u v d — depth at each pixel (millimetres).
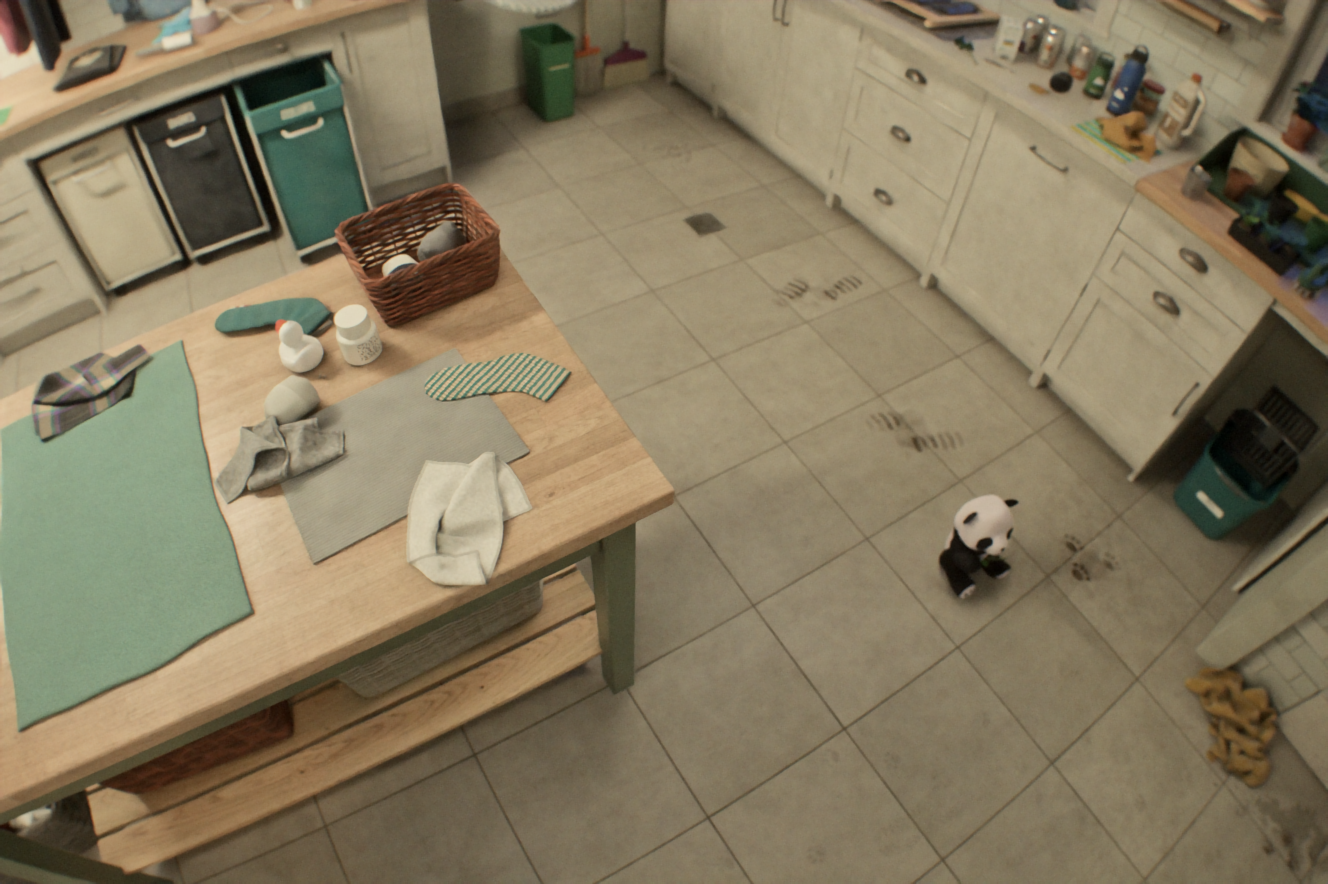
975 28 2390
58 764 712
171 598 876
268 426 1025
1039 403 2450
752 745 1686
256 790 1318
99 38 2160
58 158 1990
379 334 1213
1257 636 1659
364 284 1138
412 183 2970
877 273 2829
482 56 3255
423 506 987
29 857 880
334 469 1030
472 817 1530
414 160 2843
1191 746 1685
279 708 1339
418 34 2457
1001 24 2137
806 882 1485
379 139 2692
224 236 2616
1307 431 1955
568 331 2515
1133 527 2139
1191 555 2081
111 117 1985
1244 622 1688
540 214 2938
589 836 1527
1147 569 2043
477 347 1205
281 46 2171
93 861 1069
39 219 2038
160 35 2091
